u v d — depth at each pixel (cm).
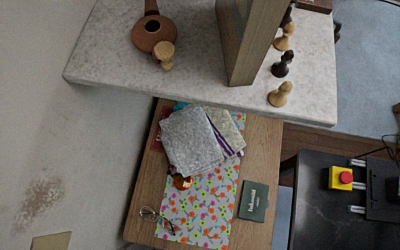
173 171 72.7
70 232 40.3
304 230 69.1
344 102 176.4
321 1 34.8
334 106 30.5
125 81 31.1
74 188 40.5
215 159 69.8
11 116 23.9
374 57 191.2
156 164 73.5
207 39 33.5
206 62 32.3
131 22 34.3
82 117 39.4
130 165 71.4
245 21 20.1
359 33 199.1
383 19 206.5
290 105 30.4
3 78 21.9
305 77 31.8
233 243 66.7
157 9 32.4
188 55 32.6
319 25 34.9
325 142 166.4
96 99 43.1
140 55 32.4
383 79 184.3
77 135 38.8
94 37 33.3
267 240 67.0
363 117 172.7
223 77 31.6
